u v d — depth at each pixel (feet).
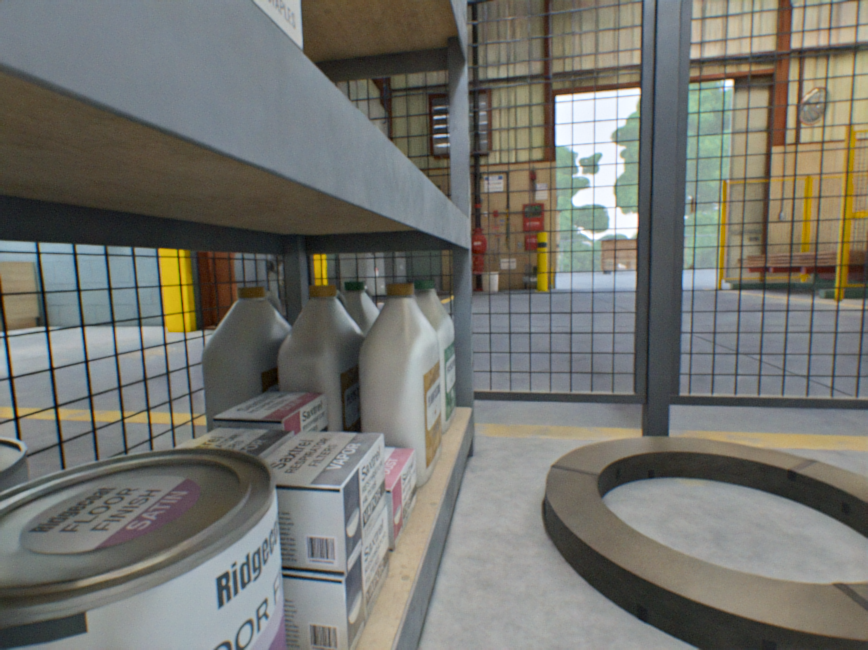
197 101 0.510
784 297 18.098
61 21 0.358
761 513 2.681
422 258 31.633
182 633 0.691
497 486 3.103
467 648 1.785
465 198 3.390
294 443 1.523
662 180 3.479
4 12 0.318
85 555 0.719
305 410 1.957
